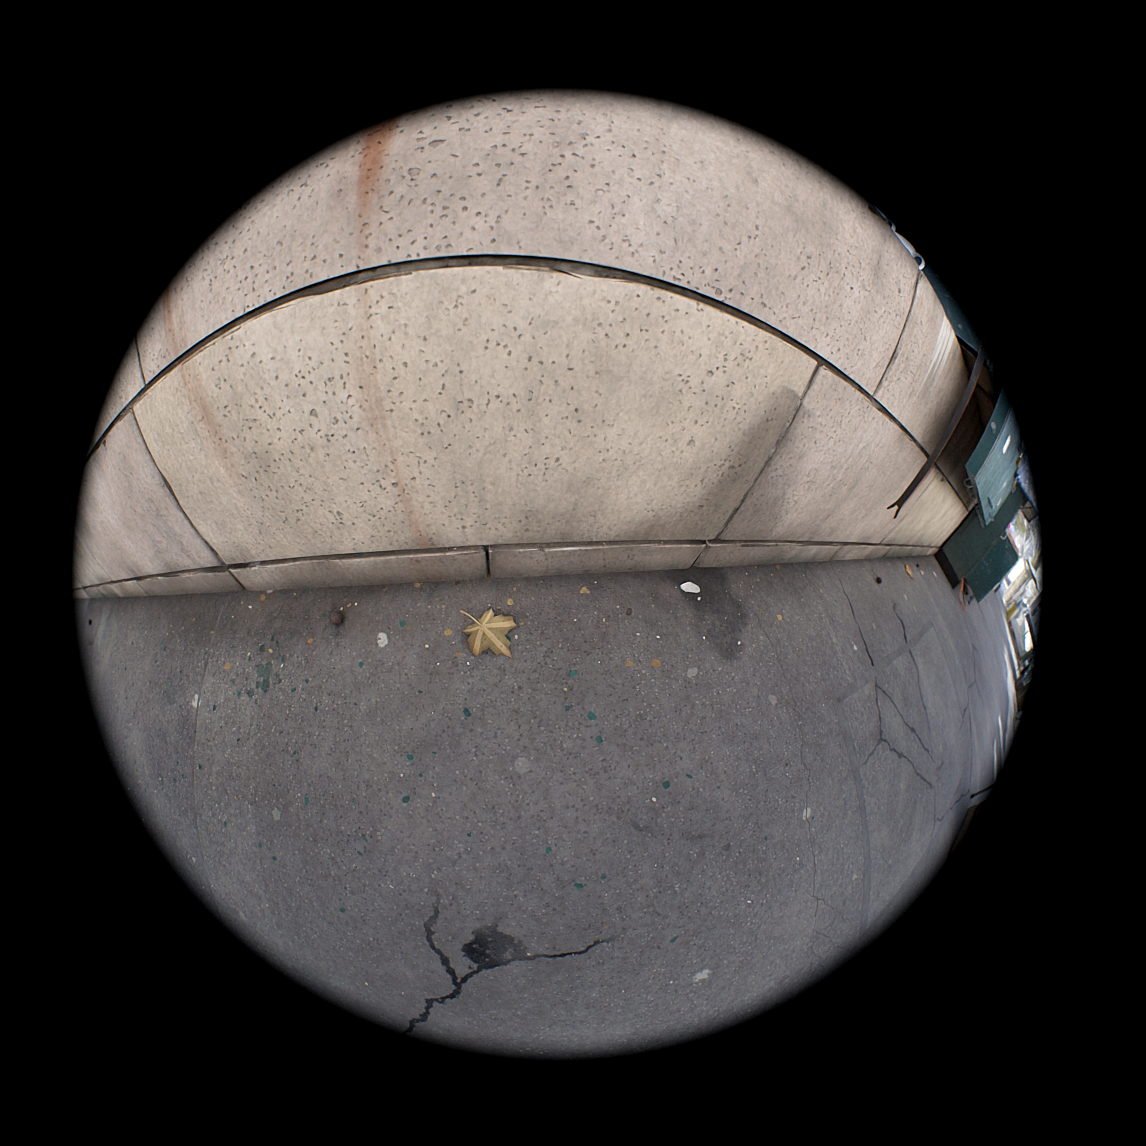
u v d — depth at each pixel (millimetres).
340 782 337
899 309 148
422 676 470
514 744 428
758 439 414
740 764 430
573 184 128
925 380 241
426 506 442
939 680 551
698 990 136
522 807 372
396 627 513
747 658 561
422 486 410
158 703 250
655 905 279
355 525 441
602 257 202
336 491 378
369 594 542
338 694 421
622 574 650
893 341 208
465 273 200
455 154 79
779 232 139
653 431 394
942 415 297
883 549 849
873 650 608
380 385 278
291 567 468
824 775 404
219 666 374
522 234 174
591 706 479
